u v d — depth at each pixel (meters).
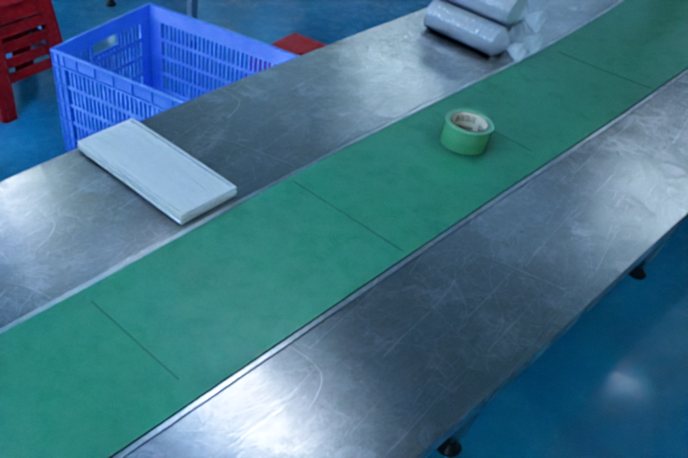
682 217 1.263
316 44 2.266
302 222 1.198
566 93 1.522
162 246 1.150
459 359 1.023
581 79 1.564
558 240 1.200
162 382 0.978
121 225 1.182
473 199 1.256
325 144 1.348
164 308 1.065
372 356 1.022
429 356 1.025
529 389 2.001
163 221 1.191
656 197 1.297
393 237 1.182
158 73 2.145
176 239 1.161
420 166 1.312
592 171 1.339
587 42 1.676
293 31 3.318
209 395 0.968
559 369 2.051
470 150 1.332
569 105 1.489
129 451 0.908
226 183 1.229
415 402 0.973
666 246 2.431
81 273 1.108
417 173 1.297
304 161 1.310
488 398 1.006
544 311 1.090
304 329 1.049
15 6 2.477
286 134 1.364
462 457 1.852
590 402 1.980
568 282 1.134
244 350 1.019
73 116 1.995
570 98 1.509
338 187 1.261
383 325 1.060
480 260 1.157
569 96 1.514
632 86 1.550
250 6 3.482
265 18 3.398
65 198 1.221
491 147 1.365
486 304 1.095
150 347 1.017
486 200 1.256
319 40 3.268
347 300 1.089
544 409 1.959
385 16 3.476
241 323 1.051
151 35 2.052
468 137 1.309
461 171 1.308
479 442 1.883
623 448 1.887
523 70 1.578
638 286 2.292
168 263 1.126
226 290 1.093
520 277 1.136
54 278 1.099
